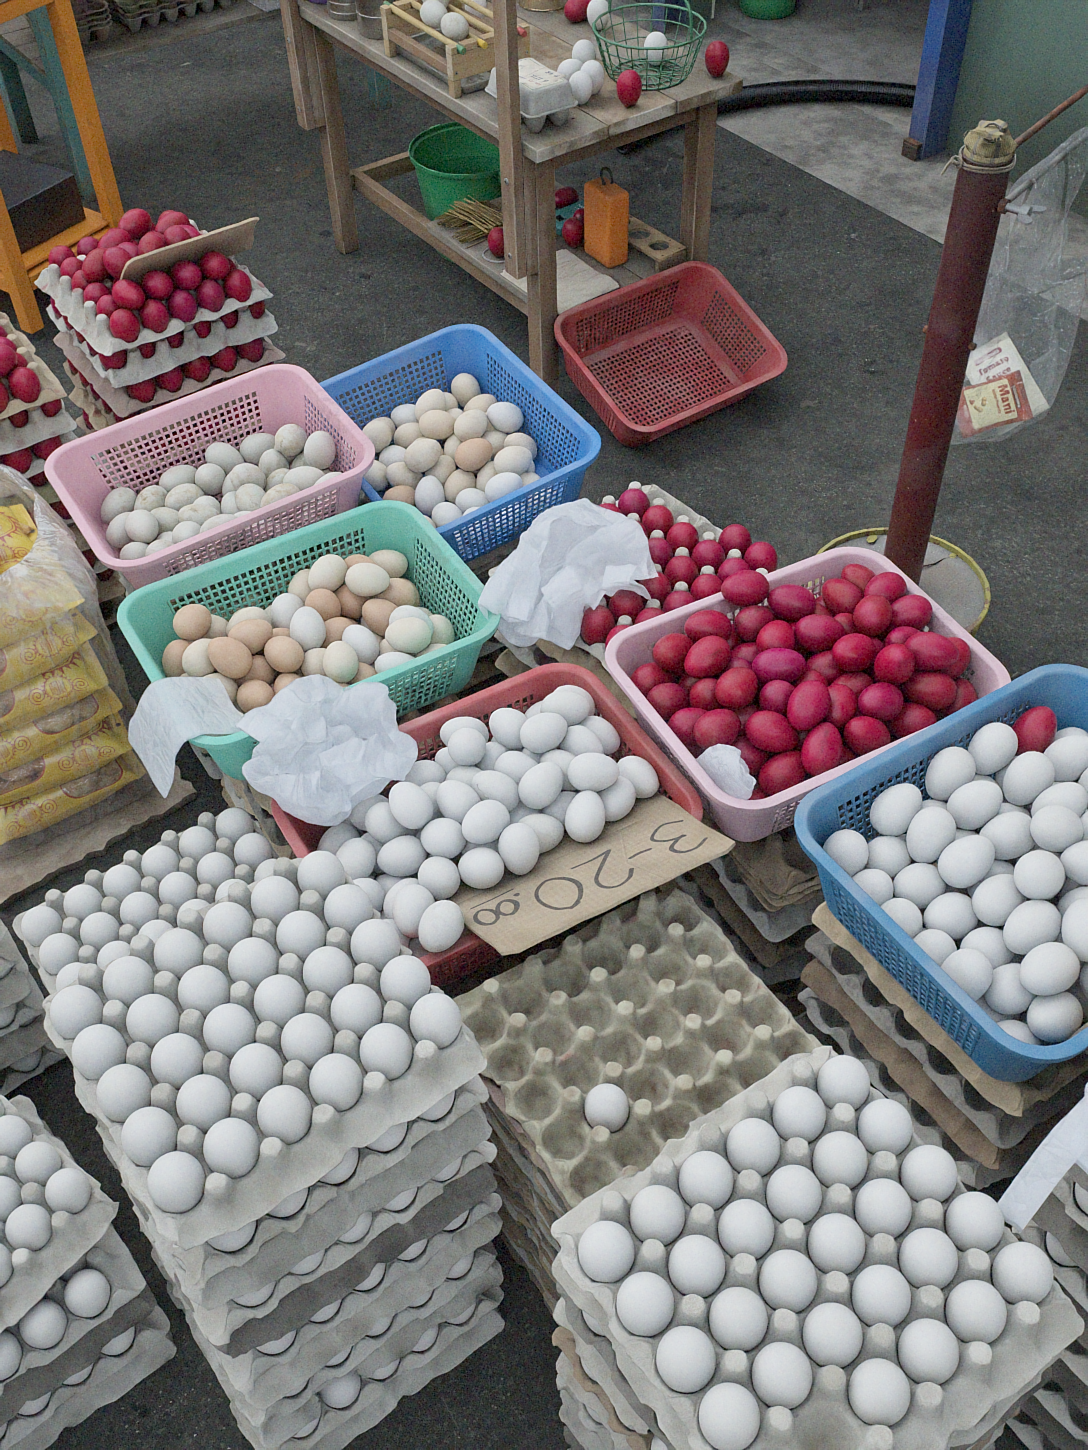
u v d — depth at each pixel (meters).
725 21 4.137
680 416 2.632
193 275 2.181
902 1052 1.484
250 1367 1.287
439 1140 1.255
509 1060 1.406
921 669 1.613
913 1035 1.475
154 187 3.496
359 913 1.268
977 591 2.162
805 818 1.374
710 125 2.632
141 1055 1.175
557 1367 1.293
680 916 1.521
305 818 1.539
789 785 1.556
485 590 1.766
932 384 1.873
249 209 3.409
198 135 3.690
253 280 2.285
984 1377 1.005
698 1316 1.022
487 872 1.478
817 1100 1.129
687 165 2.695
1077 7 3.086
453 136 3.198
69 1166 1.470
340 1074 1.147
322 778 1.560
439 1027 1.184
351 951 1.252
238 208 3.414
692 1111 1.345
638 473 2.671
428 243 3.010
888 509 2.584
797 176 3.473
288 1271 1.195
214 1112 1.138
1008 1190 1.099
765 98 3.716
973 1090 1.421
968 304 1.782
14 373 2.043
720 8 4.204
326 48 2.930
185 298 2.187
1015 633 2.355
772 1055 1.381
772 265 3.184
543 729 1.582
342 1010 1.192
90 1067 1.171
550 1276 1.510
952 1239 1.076
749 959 1.794
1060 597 2.413
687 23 4.112
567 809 1.542
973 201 1.685
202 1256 1.139
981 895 1.340
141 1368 1.557
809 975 1.572
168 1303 1.624
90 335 2.204
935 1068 1.444
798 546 2.517
